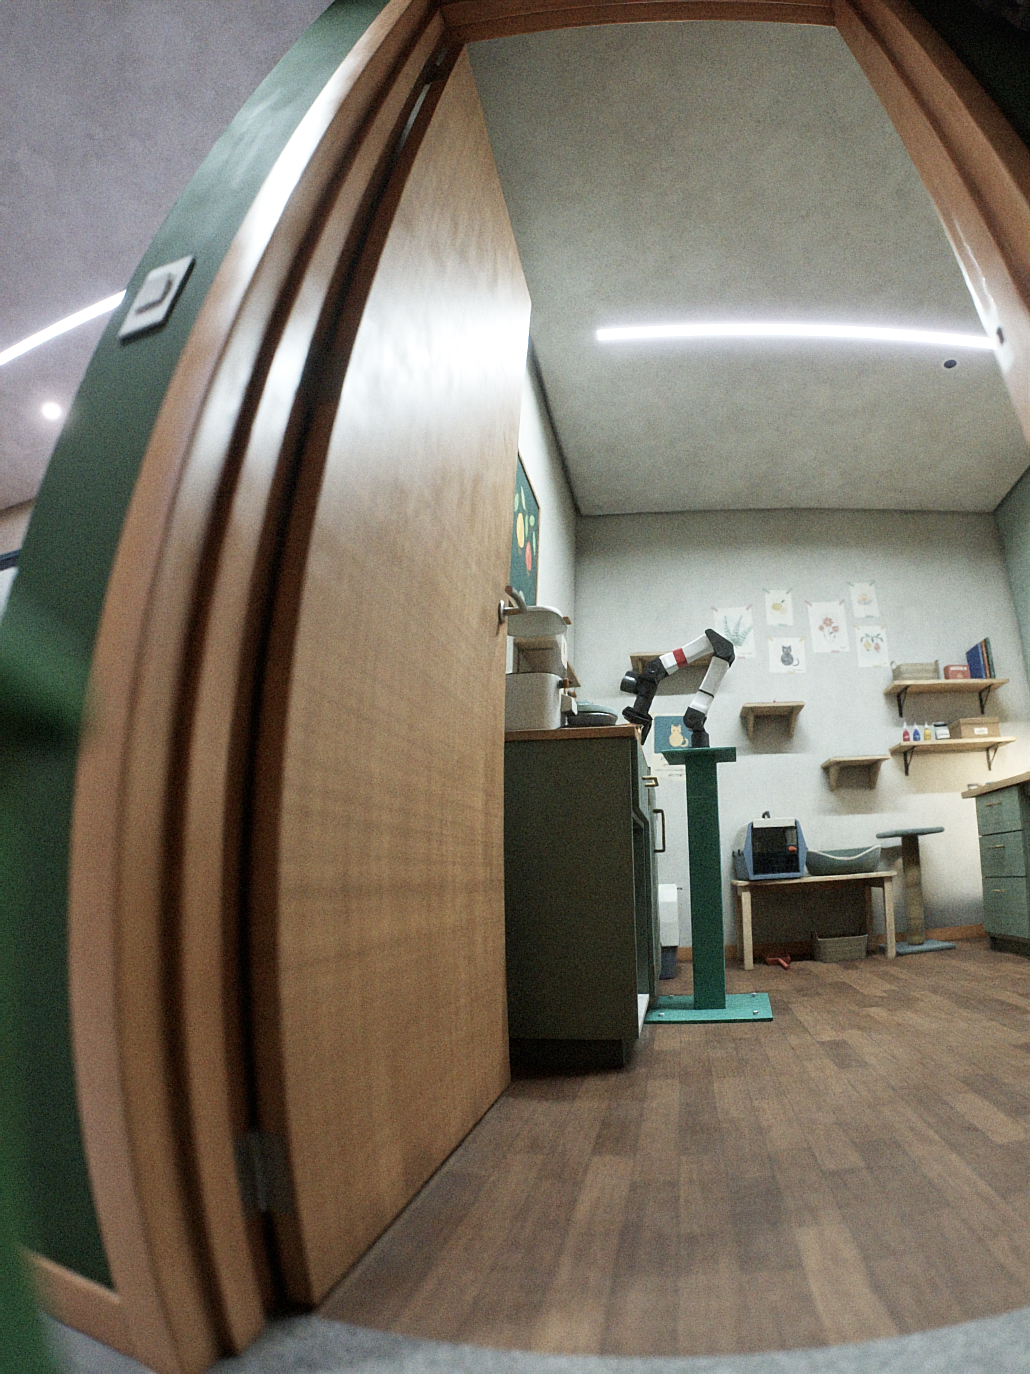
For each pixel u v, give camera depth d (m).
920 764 3.337
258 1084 0.501
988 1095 1.006
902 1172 0.770
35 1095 0.360
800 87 1.279
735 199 1.684
